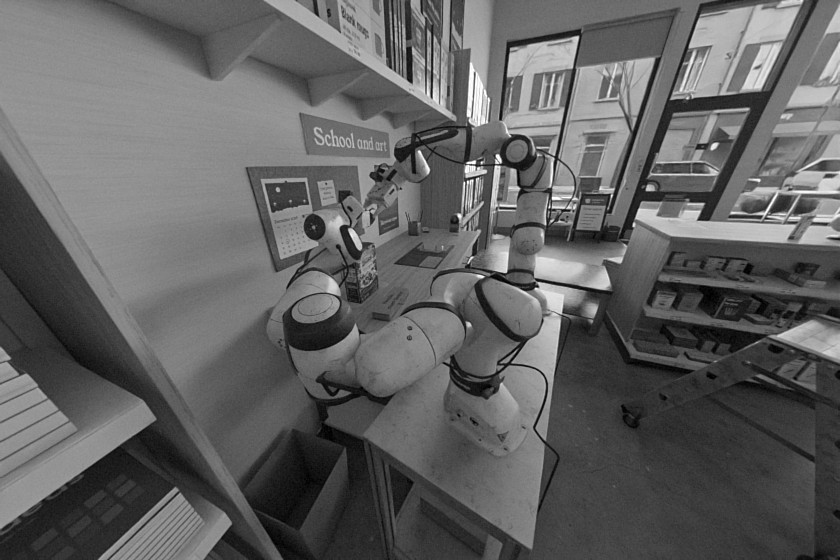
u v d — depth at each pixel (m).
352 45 0.694
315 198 1.020
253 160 0.771
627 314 1.871
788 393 1.104
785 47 3.226
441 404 0.679
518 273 1.032
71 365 0.375
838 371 0.789
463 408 0.603
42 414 0.254
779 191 3.649
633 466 1.193
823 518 0.843
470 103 1.870
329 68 0.814
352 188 1.238
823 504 0.839
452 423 0.618
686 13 3.344
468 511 0.484
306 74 0.861
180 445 0.434
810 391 0.825
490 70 4.345
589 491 1.106
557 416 1.436
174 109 0.583
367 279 0.927
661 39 3.553
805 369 1.447
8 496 0.231
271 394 0.963
